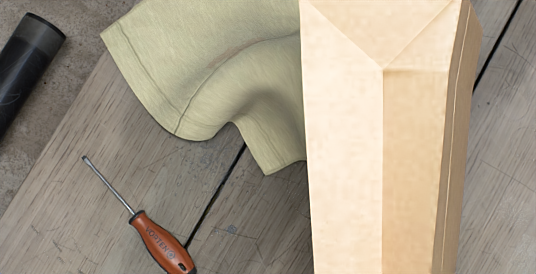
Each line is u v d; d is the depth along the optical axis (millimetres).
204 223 1046
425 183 700
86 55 1602
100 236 1036
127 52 1068
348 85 720
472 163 1075
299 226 1052
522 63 1099
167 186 1050
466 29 750
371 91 724
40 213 1037
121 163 1051
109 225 1039
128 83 1062
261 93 992
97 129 1056
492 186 1072
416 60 707
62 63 1598
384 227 731
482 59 1096
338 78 718
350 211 722
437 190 692
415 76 707
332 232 716
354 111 721
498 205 1069
